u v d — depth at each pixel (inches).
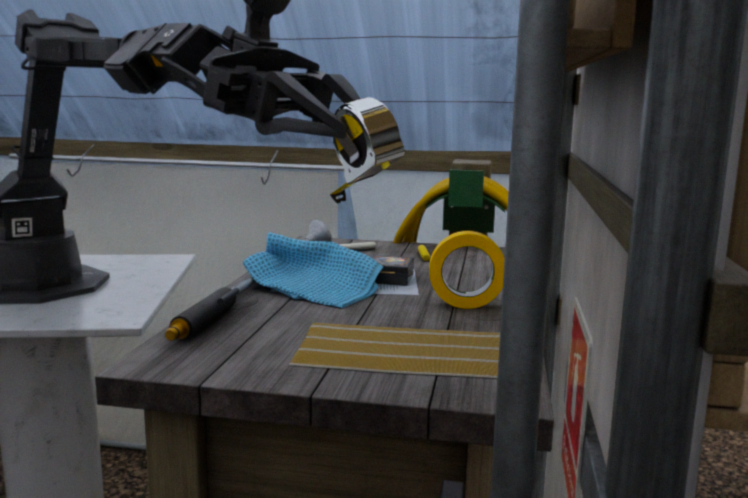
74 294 41.29
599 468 17.37
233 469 32.33
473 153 77.39
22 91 78.92
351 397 28.49
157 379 29.91
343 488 31.50
